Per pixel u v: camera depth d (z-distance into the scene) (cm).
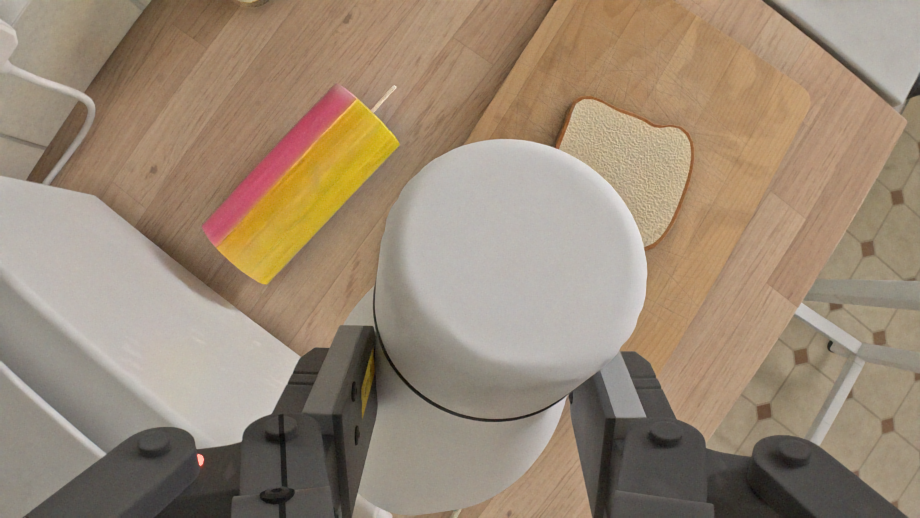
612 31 53.9
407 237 10.1
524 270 10.2
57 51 48.9
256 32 56.0
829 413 131.6
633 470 9.1
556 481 54.7
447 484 16.4
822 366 145.3
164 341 36.5
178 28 56.0
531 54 53.8
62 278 33.9
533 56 53.8
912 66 55.6
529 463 17.6
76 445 27.5
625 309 10.1
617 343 10.0
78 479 8.7
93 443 27.9
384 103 55.7
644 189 52.2
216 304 50.5
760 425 144.9
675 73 53.8
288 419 10.1
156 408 29.4
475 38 55.9
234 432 32.1
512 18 56.0
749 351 55.0
